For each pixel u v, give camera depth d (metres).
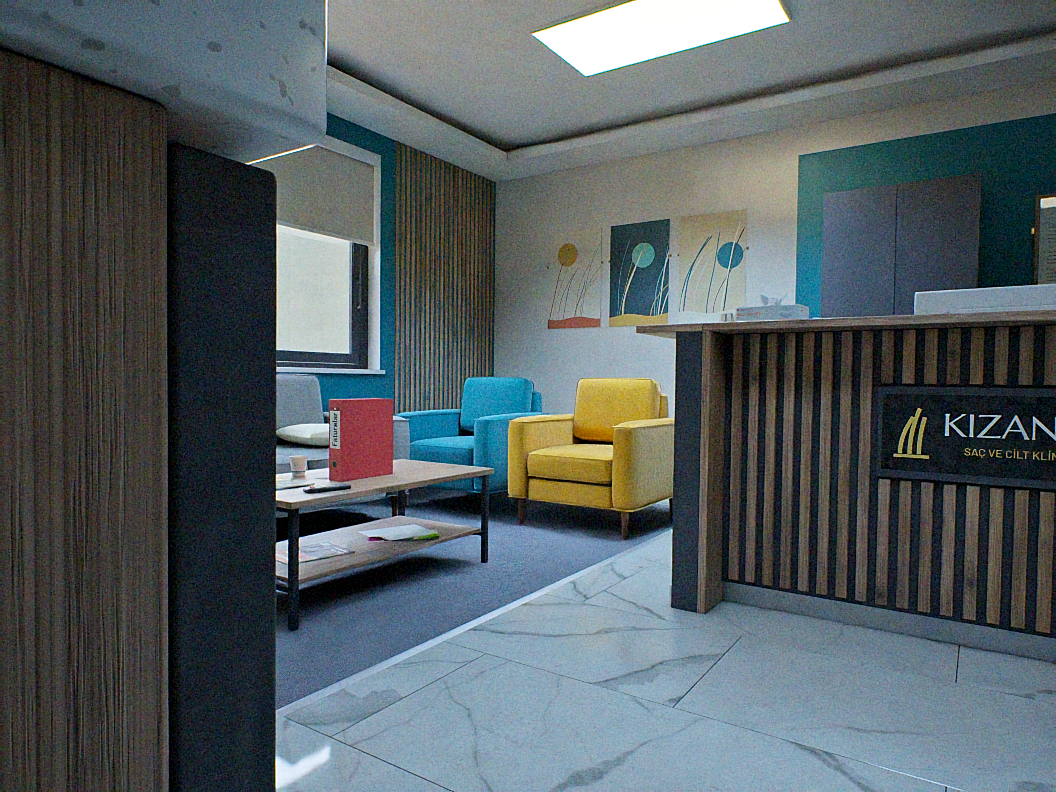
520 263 5.973
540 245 5.855
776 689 1.868
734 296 4.937
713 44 3.874
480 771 1.459
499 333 6.111
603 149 5.202
